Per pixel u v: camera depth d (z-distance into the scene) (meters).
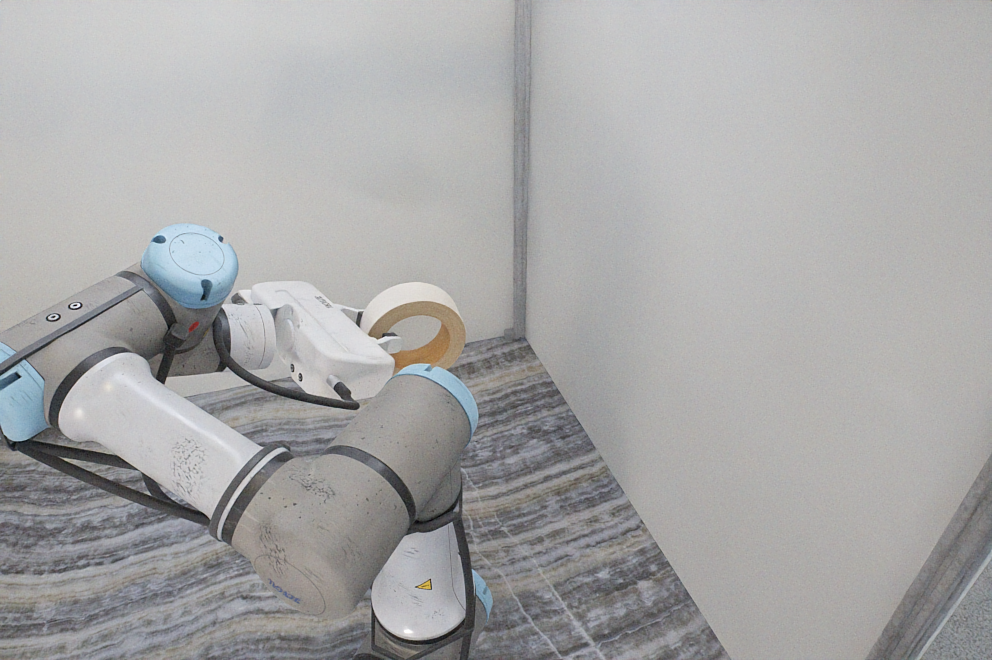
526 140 1.032
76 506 0.906
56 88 0.810
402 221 1.062
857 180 0.432
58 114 0.826
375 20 0.885
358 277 1.093
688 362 0.686
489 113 1.009
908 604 0.430
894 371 0.431
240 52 0.854
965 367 0.381
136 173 0.894
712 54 0.554
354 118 0.948
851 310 0.457
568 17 0.813
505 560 0.825
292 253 1.031
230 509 0.346
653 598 0.777
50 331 0.377
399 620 0.508
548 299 1.085
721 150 0.566
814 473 0.526
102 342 0.387
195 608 0.771
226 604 0.775
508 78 0.988
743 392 0.601
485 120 1.013
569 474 0.951
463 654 0.524
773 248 0.525
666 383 0.741
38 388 0.362
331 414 1.070
